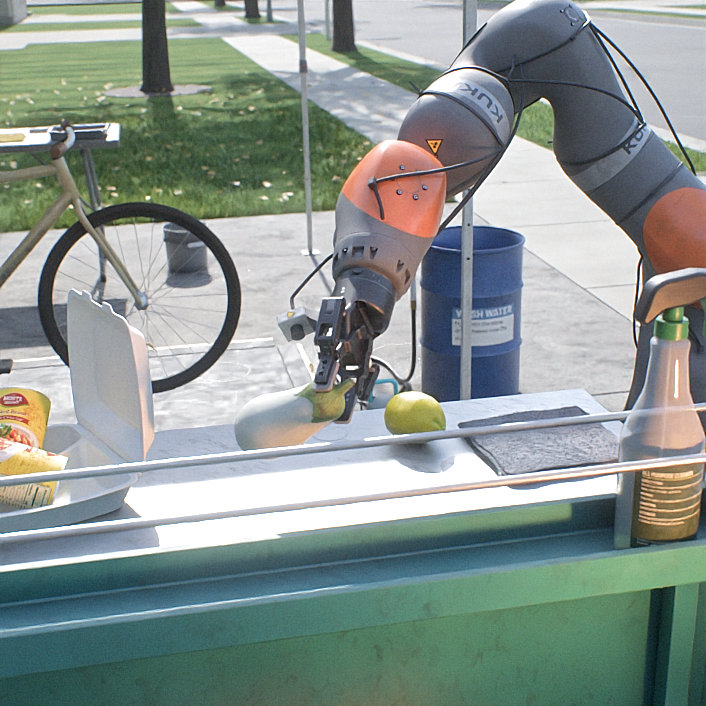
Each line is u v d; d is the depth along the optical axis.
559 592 1.071
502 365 3.878
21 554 1.251
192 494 1.383
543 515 1.178
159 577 1.110
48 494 1.289
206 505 1.354
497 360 3.859
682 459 1.051
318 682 1.213
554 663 1.271
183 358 4.496
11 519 1.262
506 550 1.162
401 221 1.270
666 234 1.568
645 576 1.086
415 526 1.151
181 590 1.103
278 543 1.125
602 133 1.546
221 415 3.912
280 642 1.187
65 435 1.495
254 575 1.127
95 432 1.449
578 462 1.408
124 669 1.159
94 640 0.986
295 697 1.214
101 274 5.639
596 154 1.561
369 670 1.222
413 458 1.467
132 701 1.173
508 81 1.476
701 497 1.212
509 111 1.433
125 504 1.361
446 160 1.405
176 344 4.675
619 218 1.609
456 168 1.324
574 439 1.474
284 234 6.550
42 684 1.145
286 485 1.400
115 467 1.064
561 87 1.513
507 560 1.143
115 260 3.662
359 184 1.302
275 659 1.192
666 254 1.578
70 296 1.430
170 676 1.172
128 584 1.106
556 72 1.499
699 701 1.336
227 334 3.766
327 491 1.381
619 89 1.557
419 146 1.411
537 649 1.259
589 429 1.504
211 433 1.563
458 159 1.402
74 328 1.457
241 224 6.835
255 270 5.787
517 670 1.263
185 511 1.340
